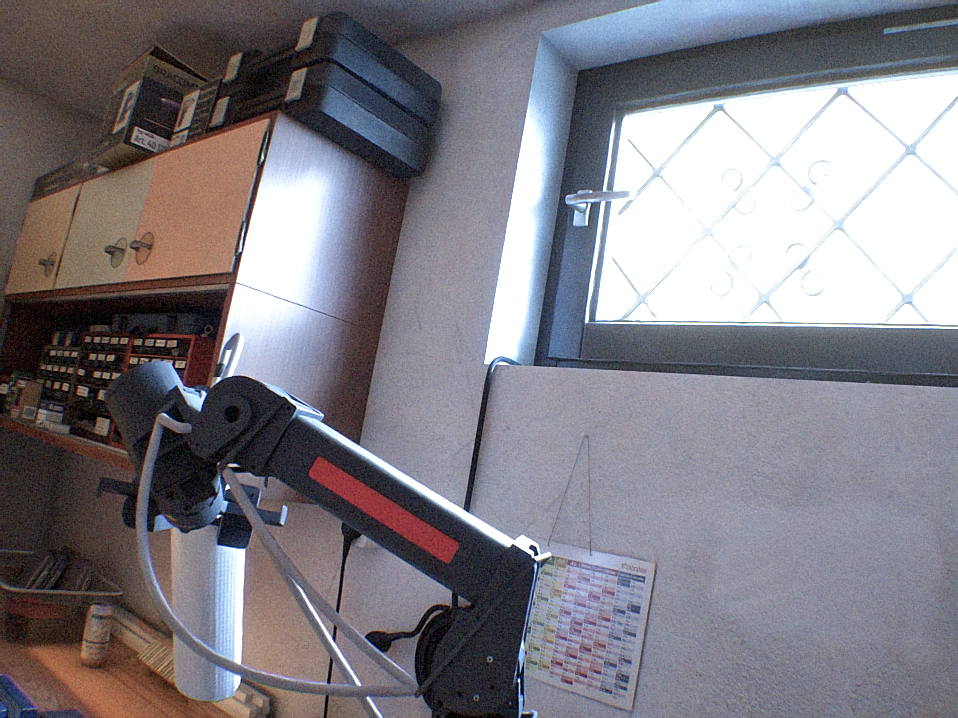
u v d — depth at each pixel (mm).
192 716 1253
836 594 808
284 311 1192
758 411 916
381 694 452
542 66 1310
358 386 1331
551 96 1336
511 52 1334
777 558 859
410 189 1414
